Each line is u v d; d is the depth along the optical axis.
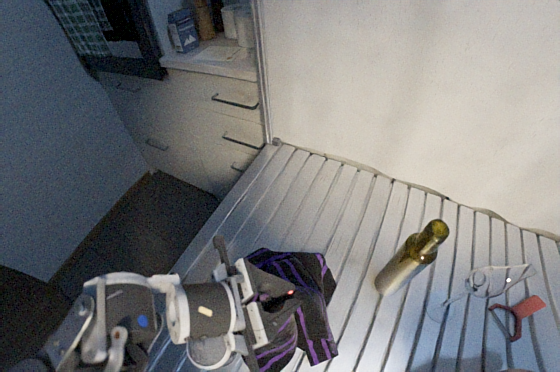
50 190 1.046
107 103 1.192
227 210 0.582
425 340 0.379
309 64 0.504
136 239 1.363
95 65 0.961
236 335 0.231
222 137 0.898
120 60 0.848
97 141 1.217
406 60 0.406
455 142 0.464
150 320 0.188
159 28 0.720
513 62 0.309
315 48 0.471
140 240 1.358
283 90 0.584
